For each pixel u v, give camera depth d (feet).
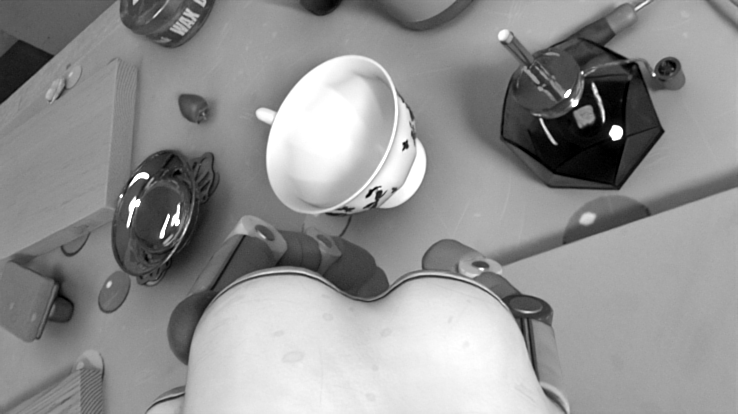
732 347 0.916
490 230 1.262
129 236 1.907
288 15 1.840
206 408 0.412
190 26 2.074
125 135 2.140
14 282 2.051
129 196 1.939
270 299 0.440
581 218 1.159
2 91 10.343
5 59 9.756
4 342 2.295
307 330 0.420
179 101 1.903
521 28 1.351
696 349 0.942
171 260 1.838
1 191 2.474
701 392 0.923
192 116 1.889
